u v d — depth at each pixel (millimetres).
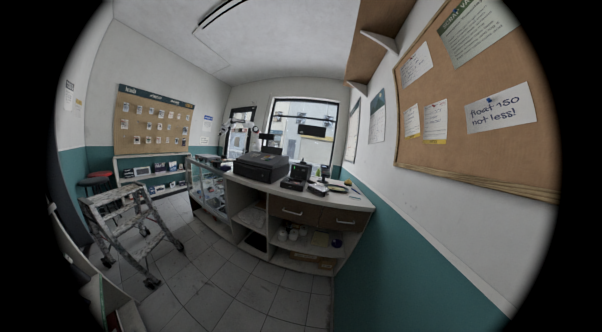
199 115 1705
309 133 2175
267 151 947
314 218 614
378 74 560
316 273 708
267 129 2347
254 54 1208
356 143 1212
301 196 609
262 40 901
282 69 1756
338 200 615
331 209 589
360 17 196
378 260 313
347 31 642
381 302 144
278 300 435
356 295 284
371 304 171
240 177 715
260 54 1231
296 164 916
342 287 454
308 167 873
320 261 802
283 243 758
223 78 1818
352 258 564
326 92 1961
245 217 849
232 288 417
